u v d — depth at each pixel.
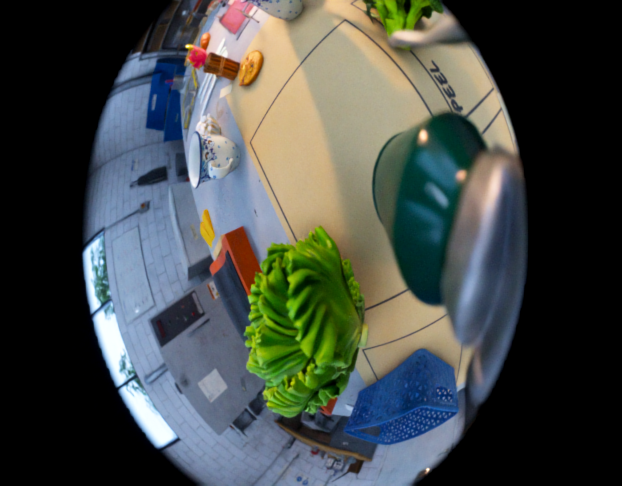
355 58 0.142
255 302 0.160
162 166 1.827
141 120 0.962
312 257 0.138
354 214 0.211
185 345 0.858
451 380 0.103
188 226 1.580
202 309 1.203
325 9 0.120
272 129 0.250
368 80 0.146
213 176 0.224
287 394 0.113
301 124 0.219
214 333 1.158
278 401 0.115
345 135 0.189
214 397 0.809
